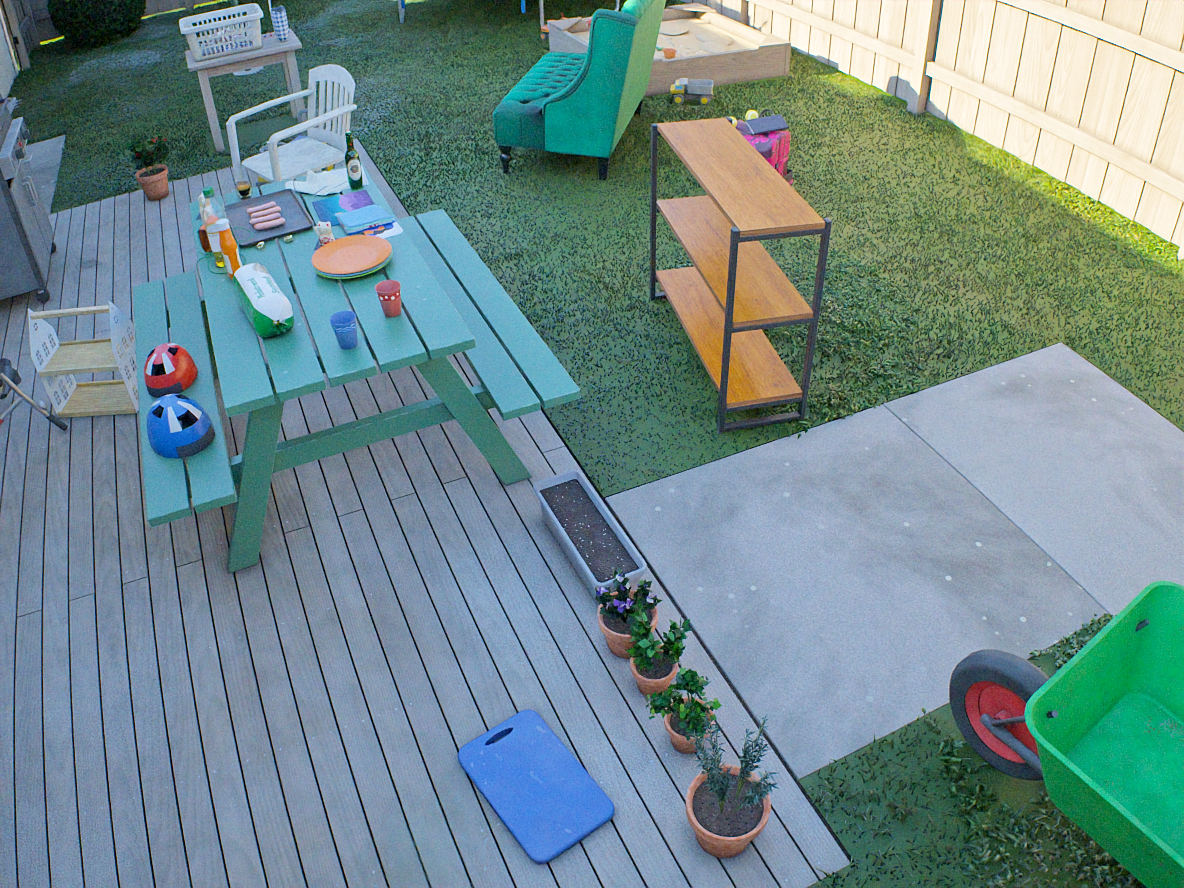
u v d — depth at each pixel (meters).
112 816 2.189
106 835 2.145
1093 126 4.735
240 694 2.503
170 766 2.316
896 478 3.142
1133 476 3.110
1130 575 2.747
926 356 3.700
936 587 2.751
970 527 2.945
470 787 2.280
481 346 3.064
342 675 2.556
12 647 2.620
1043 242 4.461
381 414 2.847
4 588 2.813
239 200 3.397
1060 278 4.210
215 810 2.217
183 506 2.488
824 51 6.741
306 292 2.812
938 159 5.360
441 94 6.429
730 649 2.602
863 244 4.458
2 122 4.034
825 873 2.055
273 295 2.561
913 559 2.845
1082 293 4.096
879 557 2.858
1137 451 3.216
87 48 8.490
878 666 2.533
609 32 4.527
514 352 3.030
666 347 3.796
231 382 2.447
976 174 5.190
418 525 3.024
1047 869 2.009
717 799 2.002
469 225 4.726
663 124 3.558
